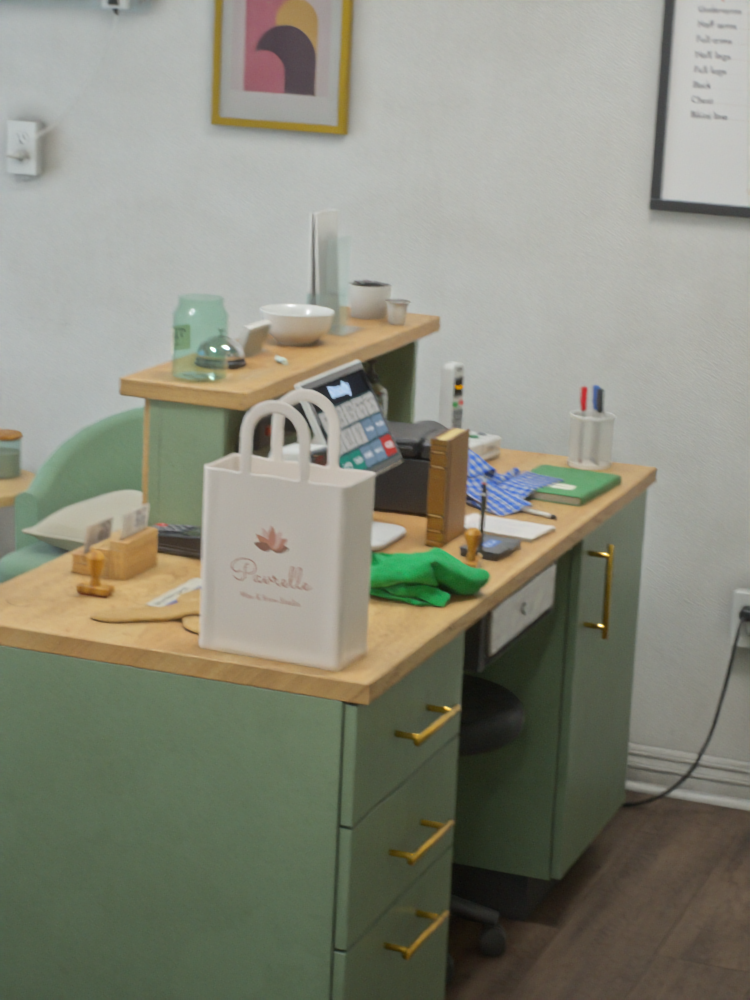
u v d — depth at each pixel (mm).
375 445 3830
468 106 4818
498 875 4274
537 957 4126
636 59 4676
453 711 3362
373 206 4934
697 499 4813
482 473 4160
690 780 4926
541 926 4256
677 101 4654
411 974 3474
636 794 4939
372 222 4942
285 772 3165
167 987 3300
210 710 3187
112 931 3314
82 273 5206
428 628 3356
